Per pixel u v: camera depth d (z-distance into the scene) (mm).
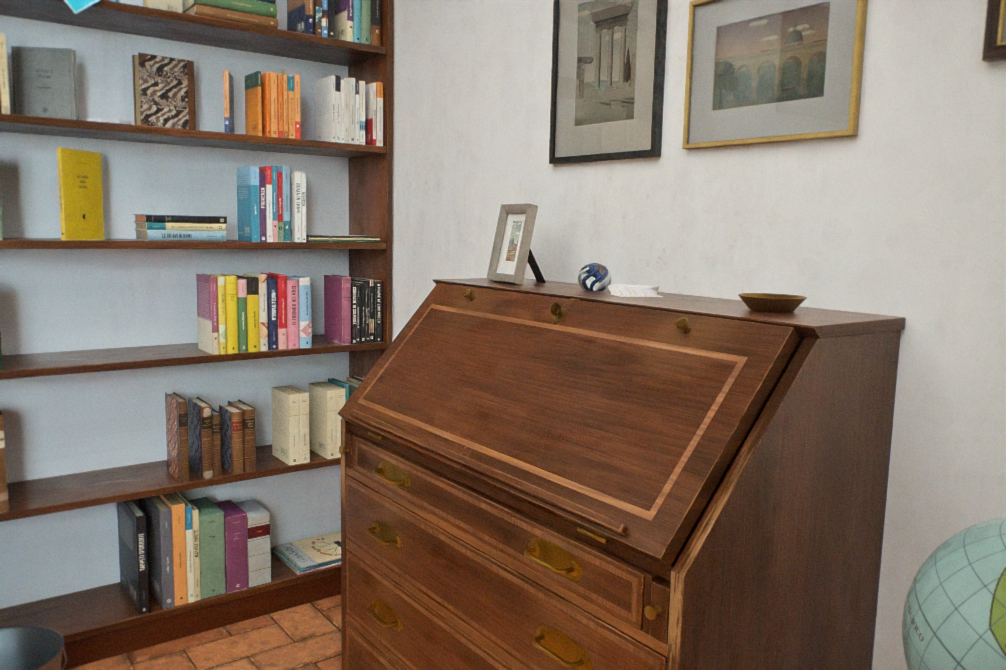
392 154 2553
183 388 2518
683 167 1633
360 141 2498
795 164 1431
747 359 1172
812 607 1234
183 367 2511
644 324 1361
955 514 1248
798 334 1175
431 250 2417
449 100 2292
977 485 1219
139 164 2368
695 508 1073
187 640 2330
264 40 2353
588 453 1242
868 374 1252
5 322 2212
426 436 1532
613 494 1158
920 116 1254
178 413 2270
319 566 2587
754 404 1125
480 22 2152
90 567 2416
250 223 2329
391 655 1702
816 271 1411
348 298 2533
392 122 2540
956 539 944
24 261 2222
